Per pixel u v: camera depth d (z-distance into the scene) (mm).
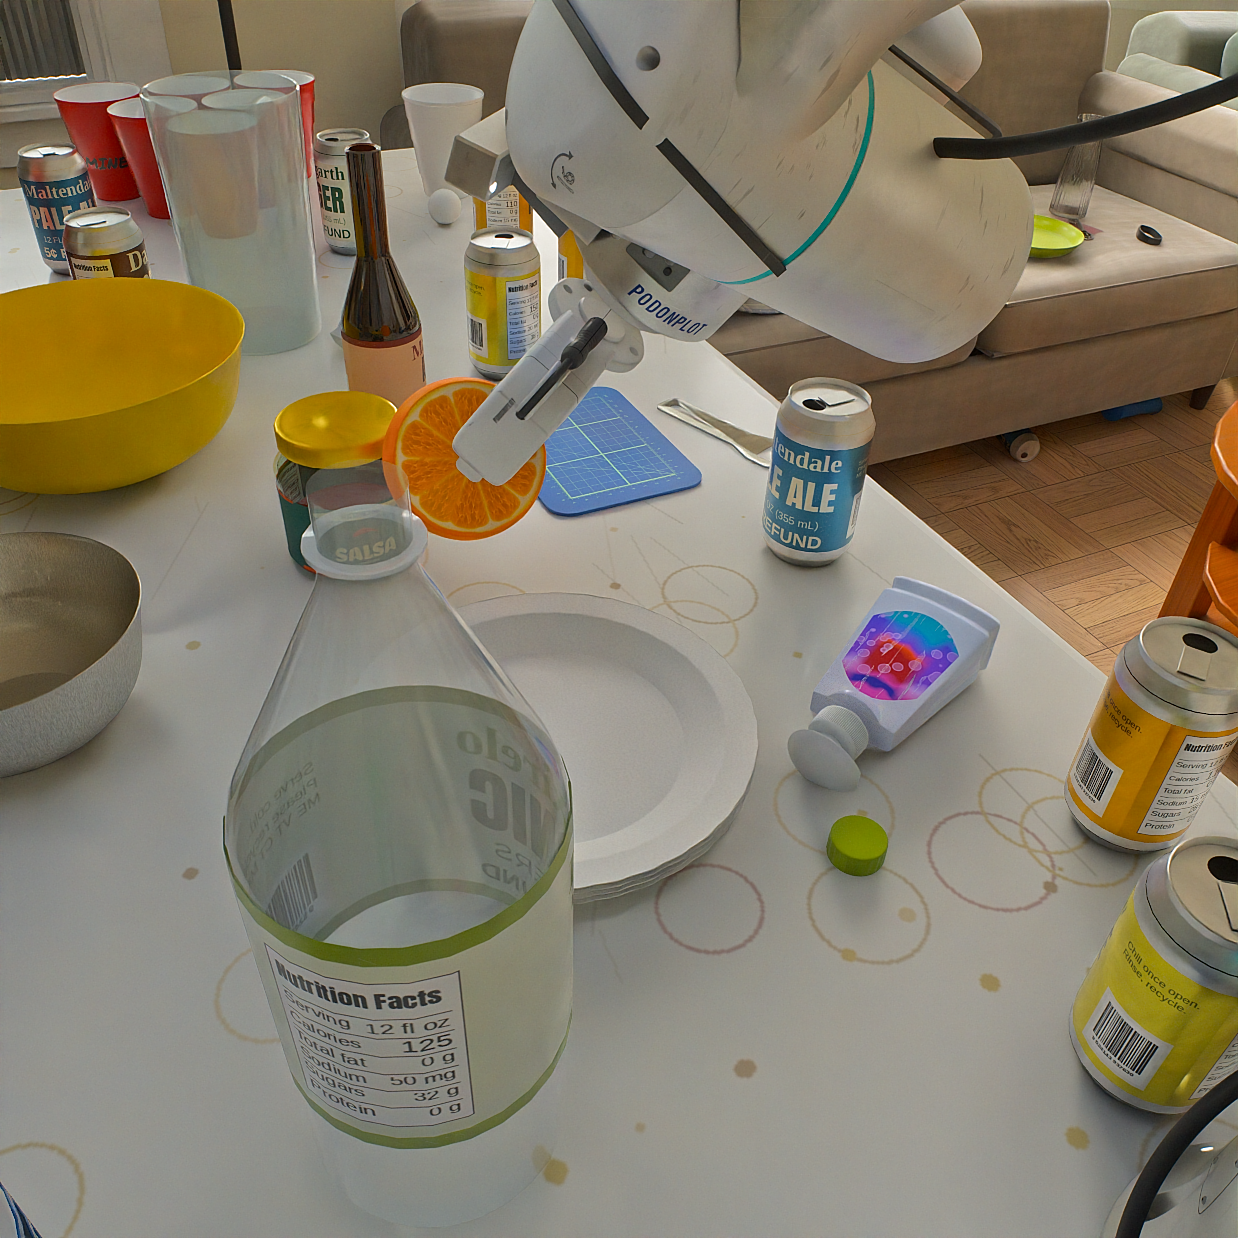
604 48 340
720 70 333
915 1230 424
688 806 562
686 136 339
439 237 1257
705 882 554
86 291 893
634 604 731
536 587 742
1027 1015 501
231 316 858
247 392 945
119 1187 425
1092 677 690
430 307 1100
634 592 741
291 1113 452
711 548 786
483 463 561
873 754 629
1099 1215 431
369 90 2233
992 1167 445
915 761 626
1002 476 2326
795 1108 462
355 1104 354
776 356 1849
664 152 341
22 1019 479
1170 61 2770
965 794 608
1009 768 625
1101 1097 470
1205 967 398
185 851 556
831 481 719
